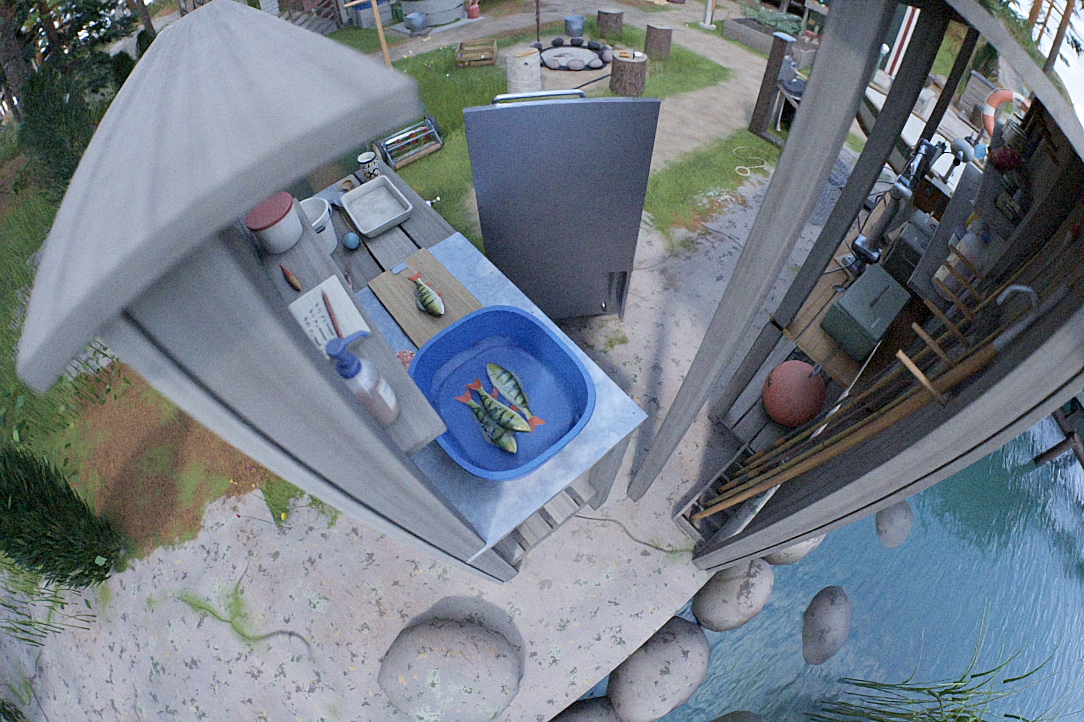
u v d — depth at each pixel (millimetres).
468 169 3042
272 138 139
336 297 721
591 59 4185
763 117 3267
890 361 1304
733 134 3432
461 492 1032
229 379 226
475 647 1360
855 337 1250
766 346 1479
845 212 948
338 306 711
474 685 1271
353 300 729
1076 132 145
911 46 552
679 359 2232
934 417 533
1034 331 338
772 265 619
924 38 516
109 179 146
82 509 1237
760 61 4605
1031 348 328
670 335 2307
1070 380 279
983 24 166
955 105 5306
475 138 1221
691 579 1687
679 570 1708
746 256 652
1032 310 476
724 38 5016
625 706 1551
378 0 5163
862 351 1250
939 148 1156
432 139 3225
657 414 2076
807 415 1756
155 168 141
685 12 5687
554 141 1276
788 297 1275
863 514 720
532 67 3456
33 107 1239
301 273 765
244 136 143
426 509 582
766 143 3398
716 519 1780
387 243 1460
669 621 1830
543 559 1732
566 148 1305
